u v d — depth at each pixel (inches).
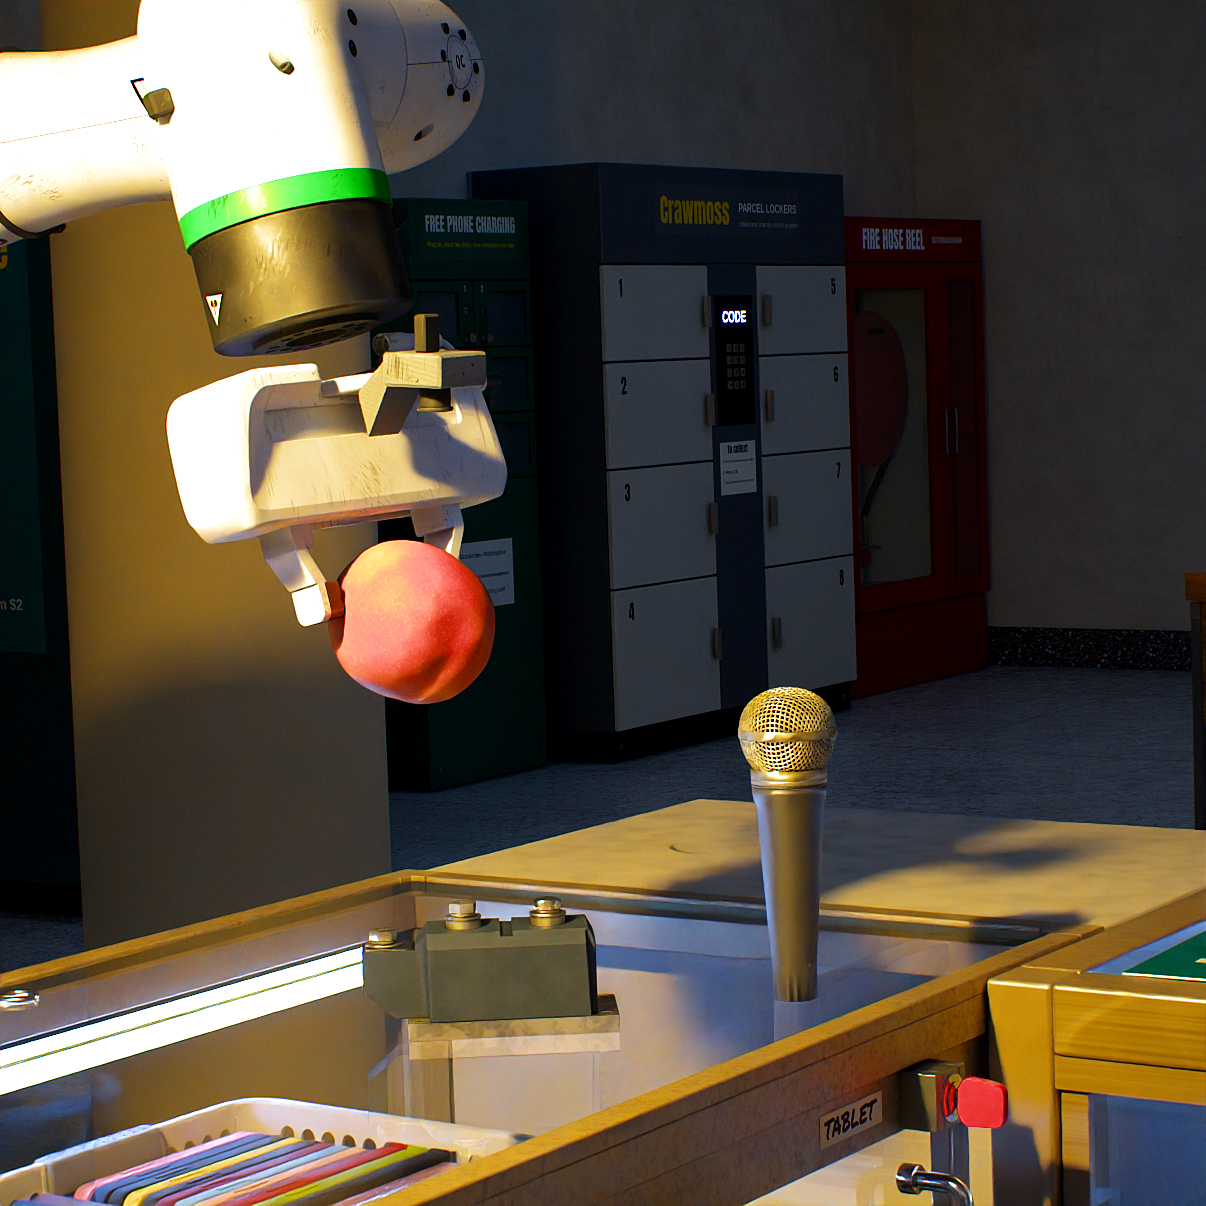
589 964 61.21
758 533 406.47
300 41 58.77
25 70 67.12
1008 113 471.50
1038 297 471.33
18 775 289.30
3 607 288.50
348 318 59.22
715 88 433.34
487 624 58.85
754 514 405.57
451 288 363.71
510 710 374.81
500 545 372.54
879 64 471.76
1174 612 463.34
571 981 60.97
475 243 367.43
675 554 389.96
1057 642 473.68
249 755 174.28
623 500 380.11
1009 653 478.38
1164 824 320.27
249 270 58.49
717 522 396.07
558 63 401.82
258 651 174.01
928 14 477.59
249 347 60.36
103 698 176.36
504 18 391.89
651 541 385.39
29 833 289.04
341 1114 70.27
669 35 423.42
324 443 58.66
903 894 75.14
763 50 443.78
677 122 425.43
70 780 285.64
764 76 444.12
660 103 421.84
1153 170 459.21
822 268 419.06
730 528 400.72
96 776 177.53
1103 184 463.84
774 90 446.46
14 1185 65.74
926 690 448.54
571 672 383.32
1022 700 432.30
